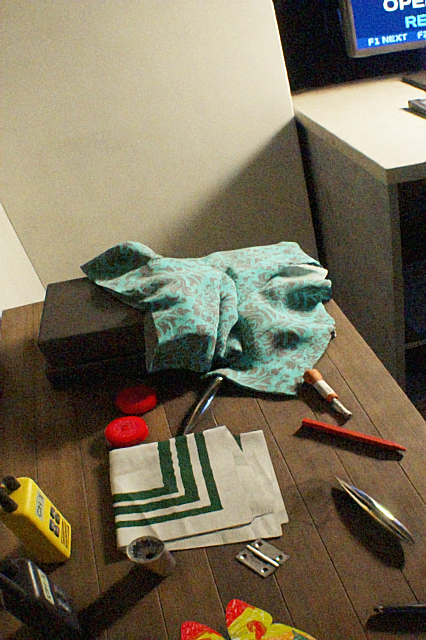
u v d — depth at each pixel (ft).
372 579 1.890
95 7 3.923
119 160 4.719
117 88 4.340
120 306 2.901
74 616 1.855
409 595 1.817
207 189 5.029
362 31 4.438
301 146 5.137
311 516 2.141
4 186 4.670
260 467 2.360
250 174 5.010
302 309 3.121
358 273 4.936
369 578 1.895
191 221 5.198
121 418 2.660
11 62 4.062
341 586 1.889
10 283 4.219
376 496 2.162
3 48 3.985
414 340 4.698
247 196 5.140
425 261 5.536
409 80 4.914
